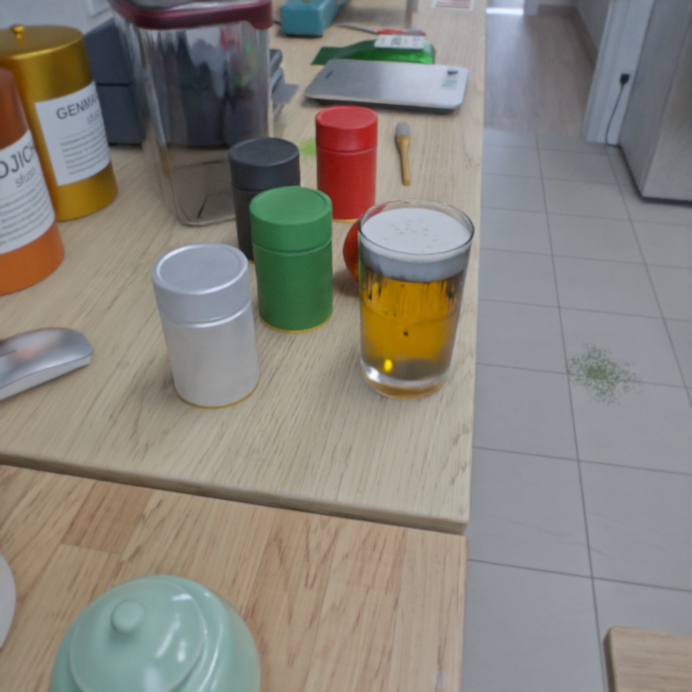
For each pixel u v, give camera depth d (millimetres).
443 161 836
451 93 975
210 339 449
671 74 2417
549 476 1583
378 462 450
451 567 387
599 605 1322
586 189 2791
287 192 537
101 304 593
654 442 1667
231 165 594
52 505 420
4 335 558
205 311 434
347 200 694
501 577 1373
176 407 491
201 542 400
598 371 1880
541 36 4751
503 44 4568
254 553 394
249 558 391
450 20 1420
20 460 460
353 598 372
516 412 1752
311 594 373
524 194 2750
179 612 265
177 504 422
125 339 554
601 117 3108
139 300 598
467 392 504
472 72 1128
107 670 246
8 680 334
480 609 1317
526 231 2506
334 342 551
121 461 450
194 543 399
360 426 476
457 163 832
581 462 1617
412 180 793
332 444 463
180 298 427
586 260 2346
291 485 435
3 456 461
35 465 460
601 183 2838
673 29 2442
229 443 463
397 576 382
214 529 407
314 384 511
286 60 1181
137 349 544
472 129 922
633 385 1834
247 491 435
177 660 252
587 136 3180
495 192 2763
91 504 421
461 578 382
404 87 996
